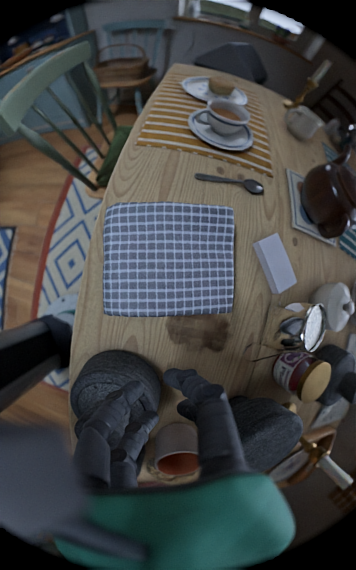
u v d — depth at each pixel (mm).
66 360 842
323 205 212
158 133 278
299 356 232
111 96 983
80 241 1012
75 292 1006
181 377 119
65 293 1003
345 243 295
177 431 242
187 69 292
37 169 1008
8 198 993
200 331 276
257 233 285
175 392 273
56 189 1015
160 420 271
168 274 207
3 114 125
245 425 166
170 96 282
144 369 239
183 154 282
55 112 786
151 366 263
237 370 279
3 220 989
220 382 277
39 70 119
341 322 213
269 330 231
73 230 1012
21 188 1000
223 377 277
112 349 270
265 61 376
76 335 268
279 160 292
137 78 581
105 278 210
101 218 273
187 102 284
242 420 178
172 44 414
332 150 306
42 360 681
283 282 264
